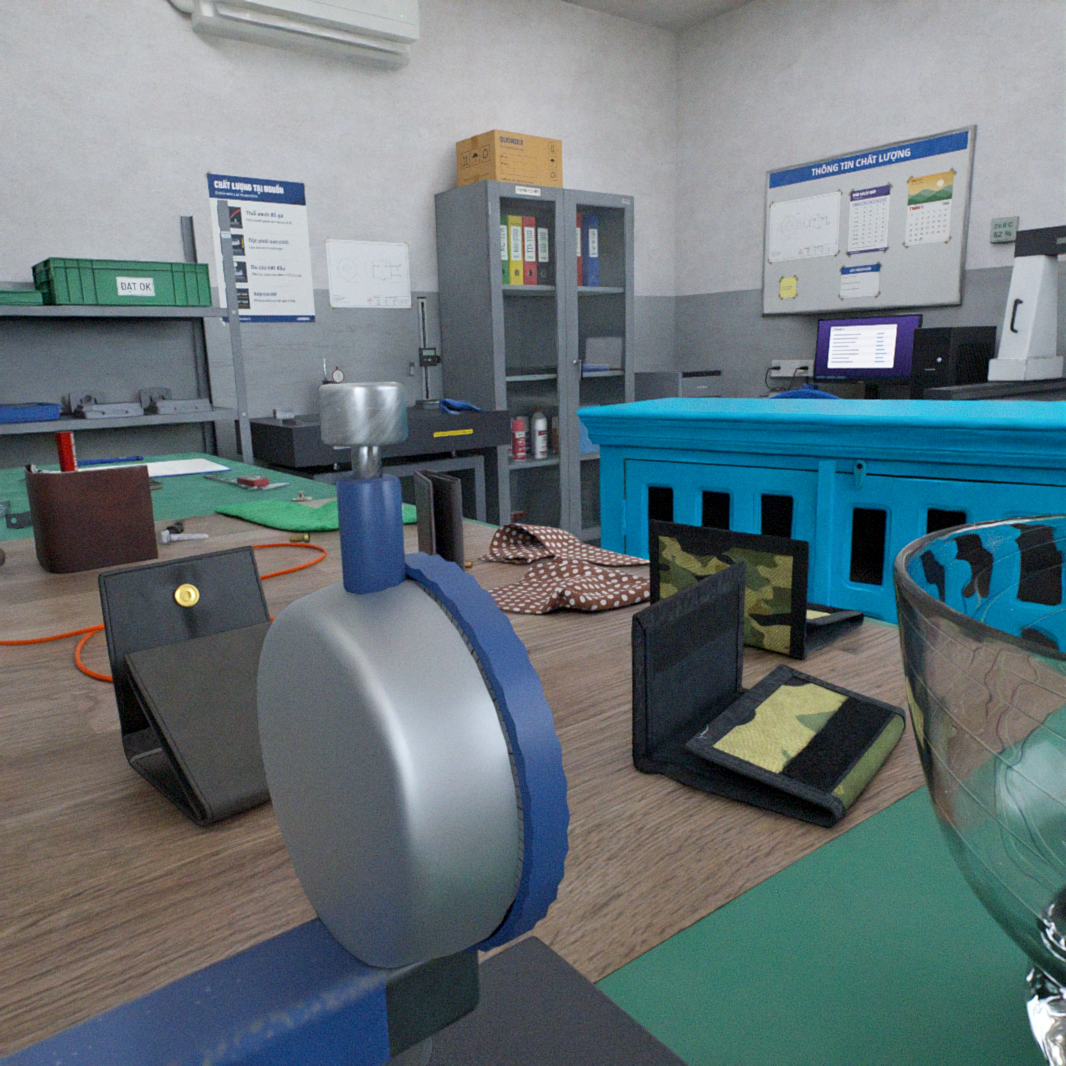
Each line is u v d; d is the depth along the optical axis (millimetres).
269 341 3836
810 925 324
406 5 3767
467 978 125
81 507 882
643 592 722
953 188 3900
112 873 369
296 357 3921
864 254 4276
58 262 2943
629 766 448
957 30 3813
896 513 1487
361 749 103
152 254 3501
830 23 4266
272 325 3834
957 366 3651
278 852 380
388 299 4152
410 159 4118
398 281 4170
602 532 1866
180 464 1741
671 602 452
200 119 3537
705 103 4919
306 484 1456
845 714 469
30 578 872
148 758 466
